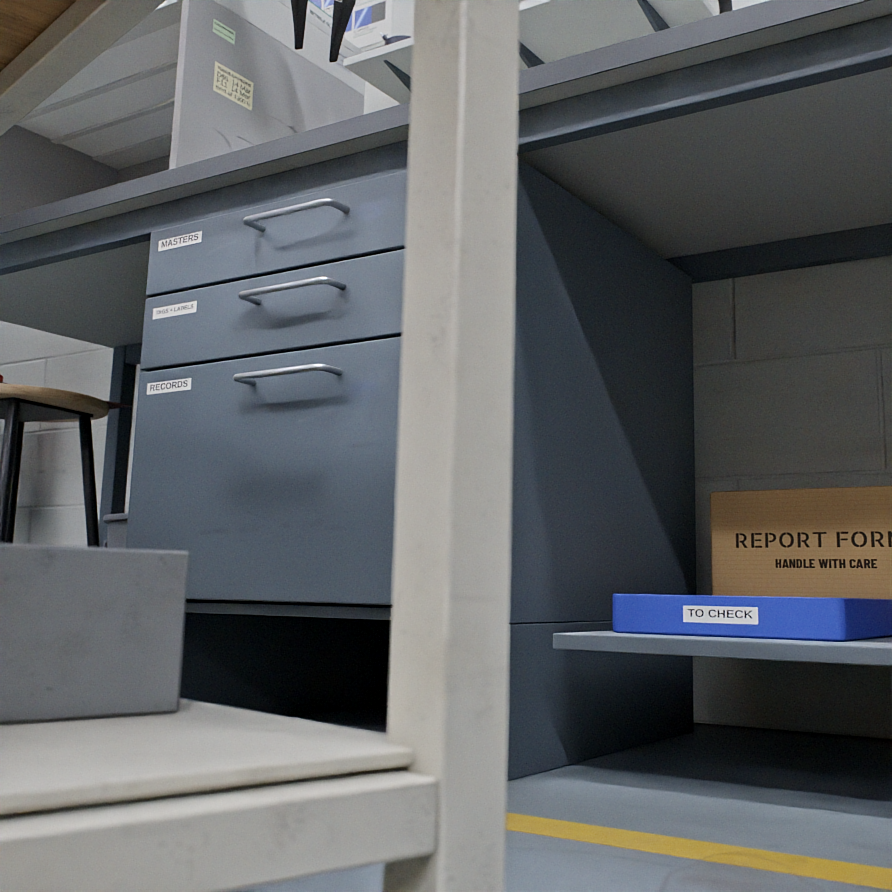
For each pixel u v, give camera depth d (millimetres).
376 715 1704
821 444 1660
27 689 522
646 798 1048
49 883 340
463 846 453
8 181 2237
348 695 1777
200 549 1372
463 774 457
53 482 2669
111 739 474
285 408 1333
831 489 1426
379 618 1226
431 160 515
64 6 934
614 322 1447
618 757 1311
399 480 499
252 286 1400
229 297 1420
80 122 2247
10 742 459
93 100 2144
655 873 765
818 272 1708
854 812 999
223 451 1379
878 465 1609
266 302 1381
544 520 1238
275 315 1369
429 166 516
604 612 1352
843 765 1282
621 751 1362
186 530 1392
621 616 1184
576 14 1788
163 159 2400
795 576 1429
